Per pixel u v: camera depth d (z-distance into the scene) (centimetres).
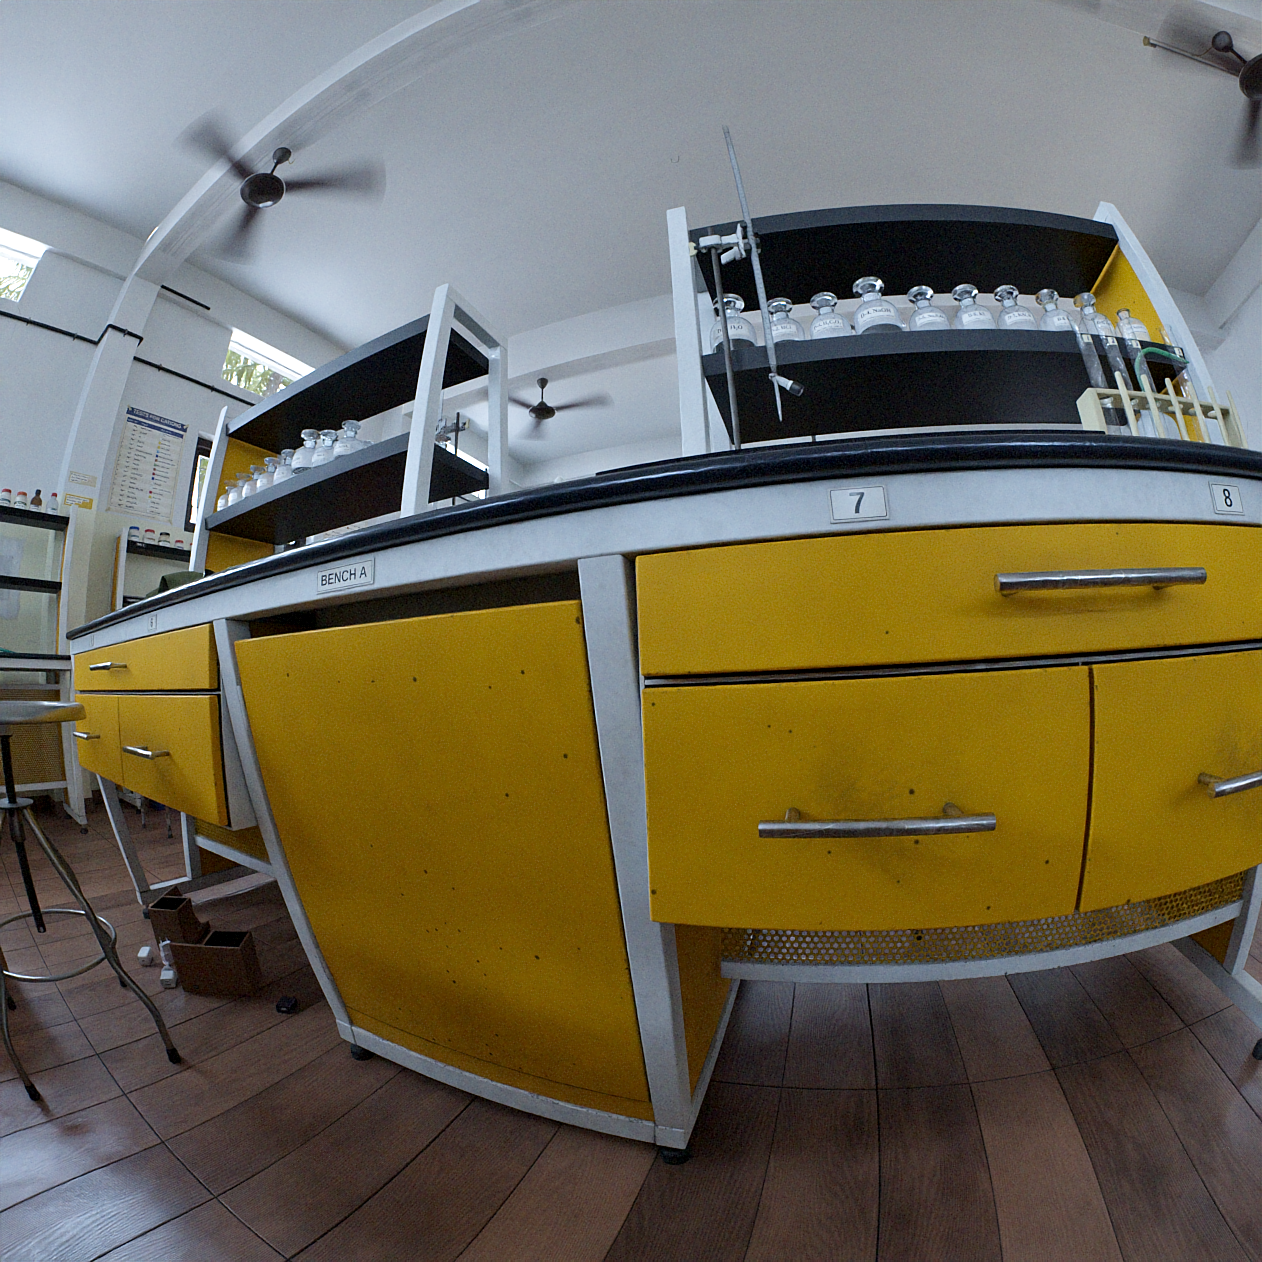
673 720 38.1
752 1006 88.1
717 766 37.0
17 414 133.2
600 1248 35.1
